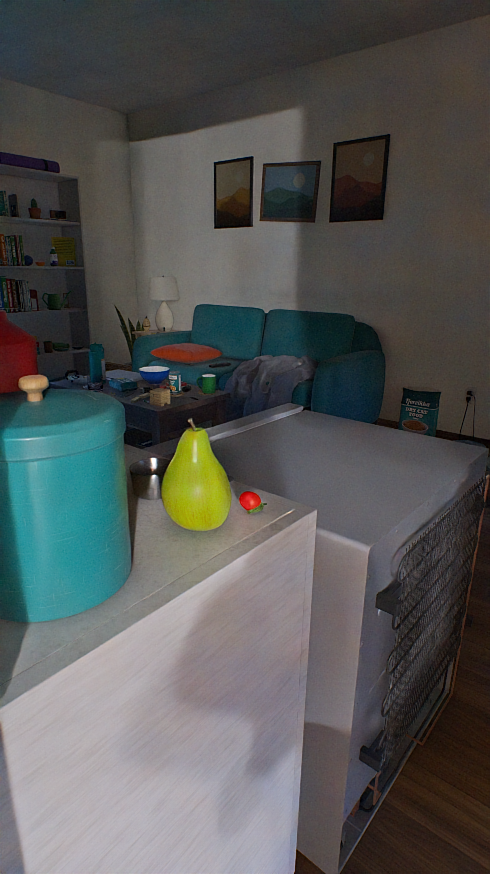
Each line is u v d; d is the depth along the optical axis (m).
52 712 0.332
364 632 0.801
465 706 1.372
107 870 0.408
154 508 0.555
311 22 2.897
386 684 0.944
